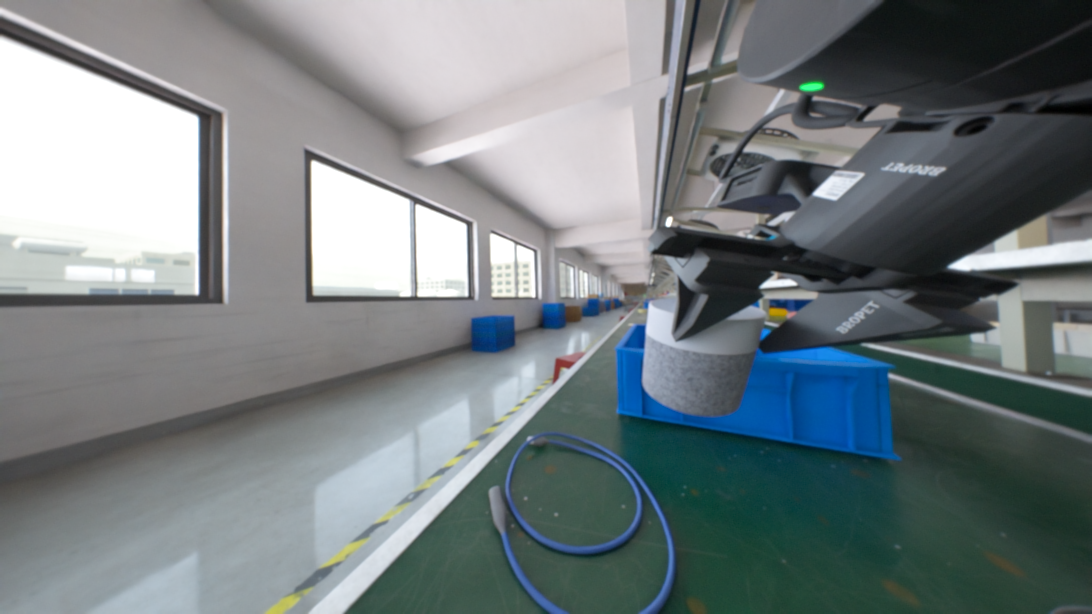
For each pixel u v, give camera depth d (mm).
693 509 216
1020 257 393
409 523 206
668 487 241
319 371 2061
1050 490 231
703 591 156
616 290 22972
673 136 989
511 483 250
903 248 87
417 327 2953
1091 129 60
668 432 340
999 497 224
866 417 282
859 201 90
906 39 52
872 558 174
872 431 280
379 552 182
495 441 322
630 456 290
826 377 295
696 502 223
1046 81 58
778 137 973
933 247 84
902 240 86
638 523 201
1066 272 483
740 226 5261
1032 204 71
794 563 171
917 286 120
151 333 1370
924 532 192
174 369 1432
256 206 1757
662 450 300
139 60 1363
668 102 880
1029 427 338
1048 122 62
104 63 1311
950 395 442
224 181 1655
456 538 193
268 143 1825
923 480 245
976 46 53
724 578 163
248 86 1741
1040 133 63
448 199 3493
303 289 1983
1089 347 681
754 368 304
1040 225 533
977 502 219
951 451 290
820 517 206
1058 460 271
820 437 297
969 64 56
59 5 1179
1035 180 67
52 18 1164
